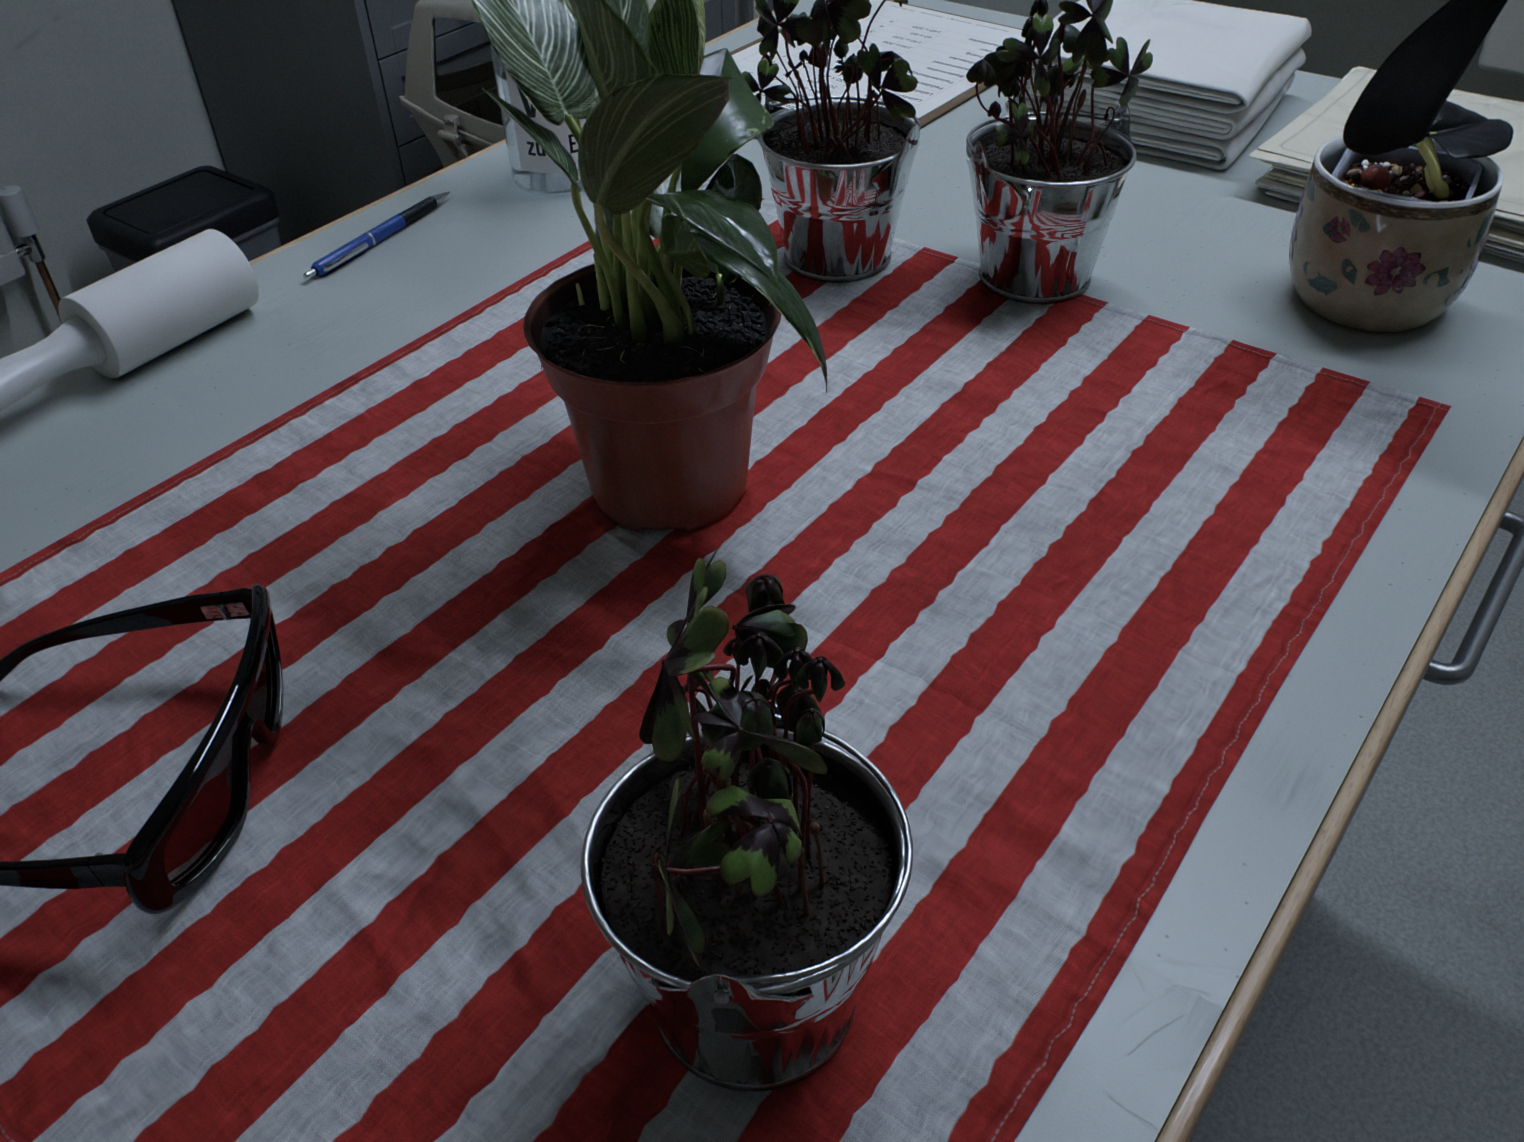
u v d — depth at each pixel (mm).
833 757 422
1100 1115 414
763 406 722
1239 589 597
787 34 778
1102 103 958
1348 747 525
